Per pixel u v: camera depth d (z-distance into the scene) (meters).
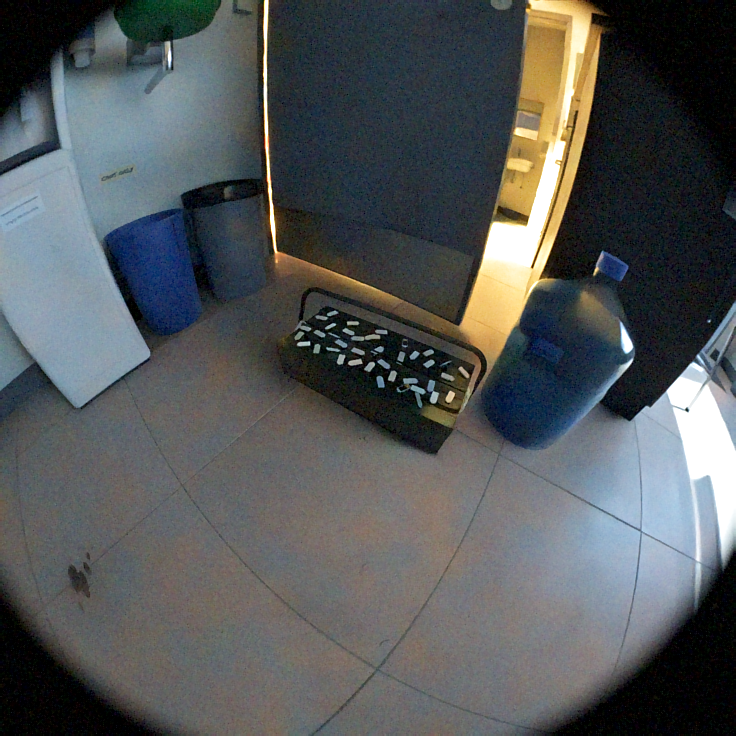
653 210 0.283
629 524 0.328
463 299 0.771
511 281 1.203
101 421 0.495
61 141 0.208
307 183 0.897
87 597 0.200
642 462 0.438
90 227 0.368
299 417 0.571
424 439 0.505
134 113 0.427
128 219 0.627
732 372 0.689
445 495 0.447
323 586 0.323
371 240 0.874
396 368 0.557
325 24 0.417
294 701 0.168
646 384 0.467
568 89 0.833
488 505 0.425
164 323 0.729
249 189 0.690
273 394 0.614
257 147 0.871
